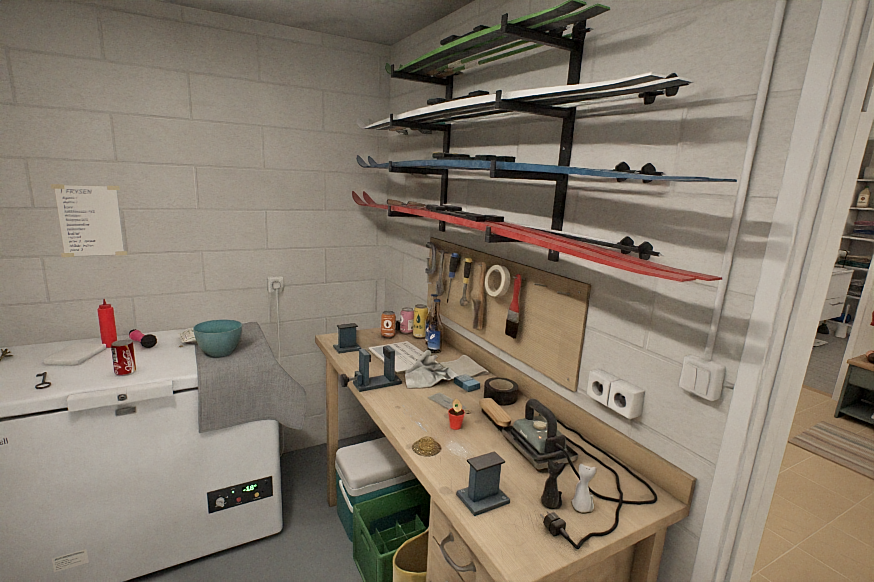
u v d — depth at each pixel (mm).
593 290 1320
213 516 1867
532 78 1476
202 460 1791
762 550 2117
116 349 1630
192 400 1720
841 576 1995
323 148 2358
